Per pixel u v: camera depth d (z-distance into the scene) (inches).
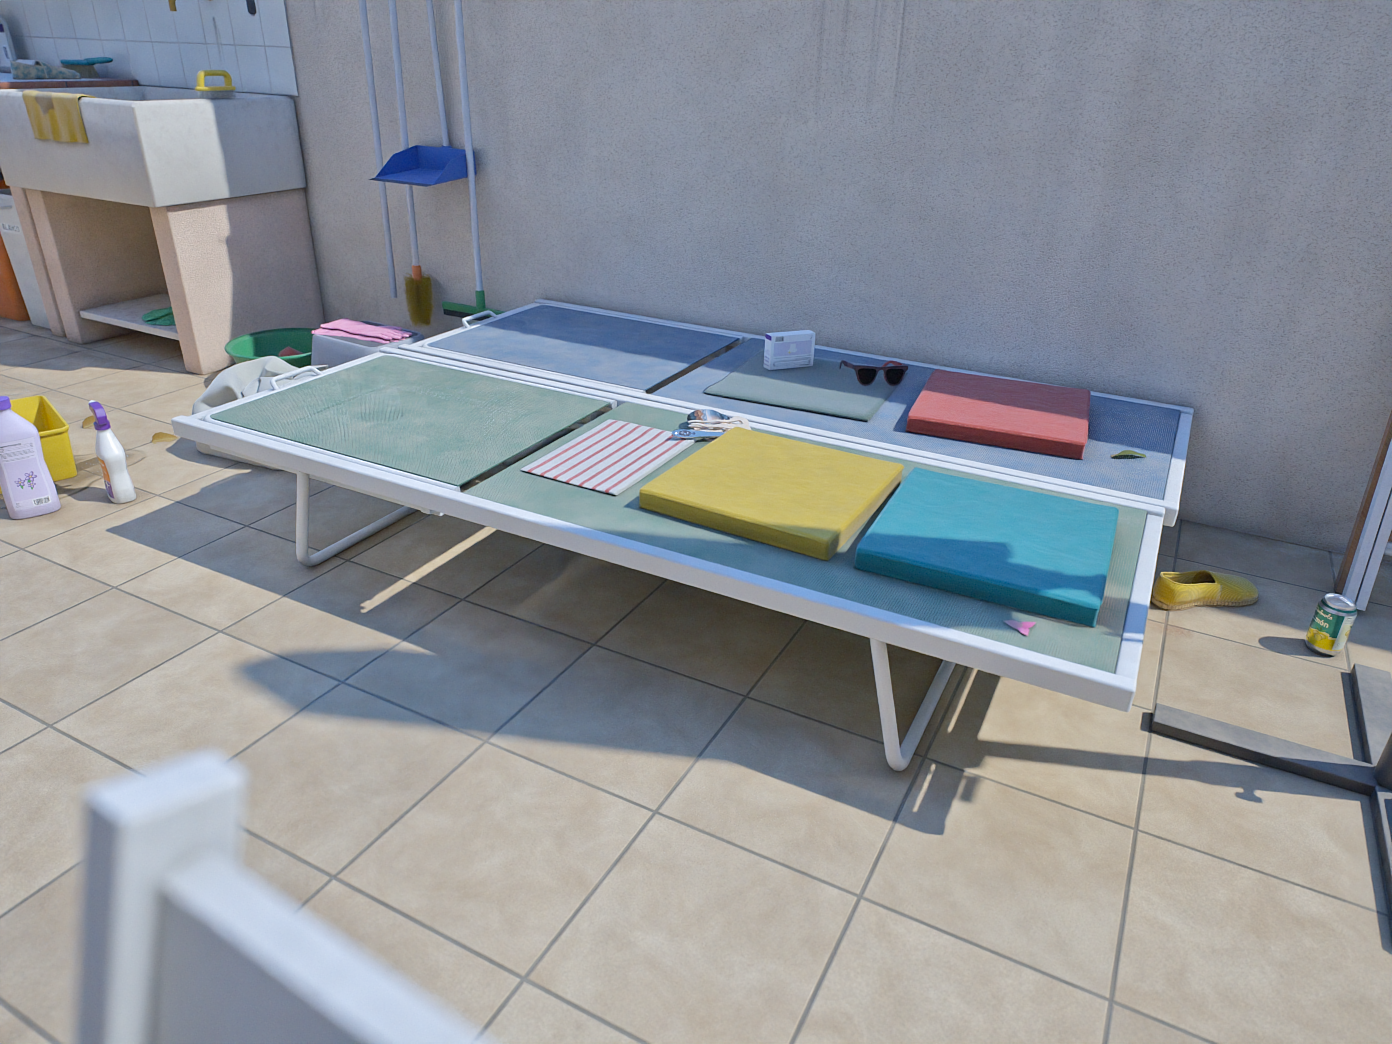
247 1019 9.61
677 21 99.46
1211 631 76.54
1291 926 50.62
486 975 46.66
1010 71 86.74
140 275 142.25
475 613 75.97
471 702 65.79
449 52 114.00
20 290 145.58
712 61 99.36
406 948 47.91
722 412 85.45
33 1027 43.60
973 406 84.29
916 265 97.63
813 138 97.53
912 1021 45.06
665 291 112.80
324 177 131.28
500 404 85.98
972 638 53.58
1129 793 59.43
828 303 103.74
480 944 48.24
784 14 94.12
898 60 90.84
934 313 98.68
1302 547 90.24
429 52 115.33
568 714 64.90
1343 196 78.80
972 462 76.60
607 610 76.91
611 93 106.16
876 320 101.93
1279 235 81.94
